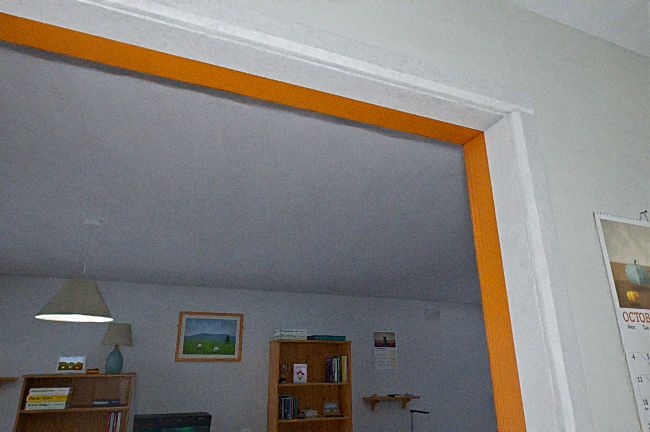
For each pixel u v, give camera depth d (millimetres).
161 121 1369
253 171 1725
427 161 1644
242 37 616
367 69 688
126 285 4008
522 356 703
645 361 737
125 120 1363
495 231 793
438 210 2167
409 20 779
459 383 5056
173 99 1256
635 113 981
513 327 727
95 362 3729
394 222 2349
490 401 5145
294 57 652
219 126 1399
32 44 620
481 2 882
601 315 737
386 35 743
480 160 853
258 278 3863
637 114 983
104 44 621
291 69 674
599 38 1022
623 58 1037
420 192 1940
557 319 674
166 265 3350
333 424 4318
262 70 676
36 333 3630
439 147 1538
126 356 3832
